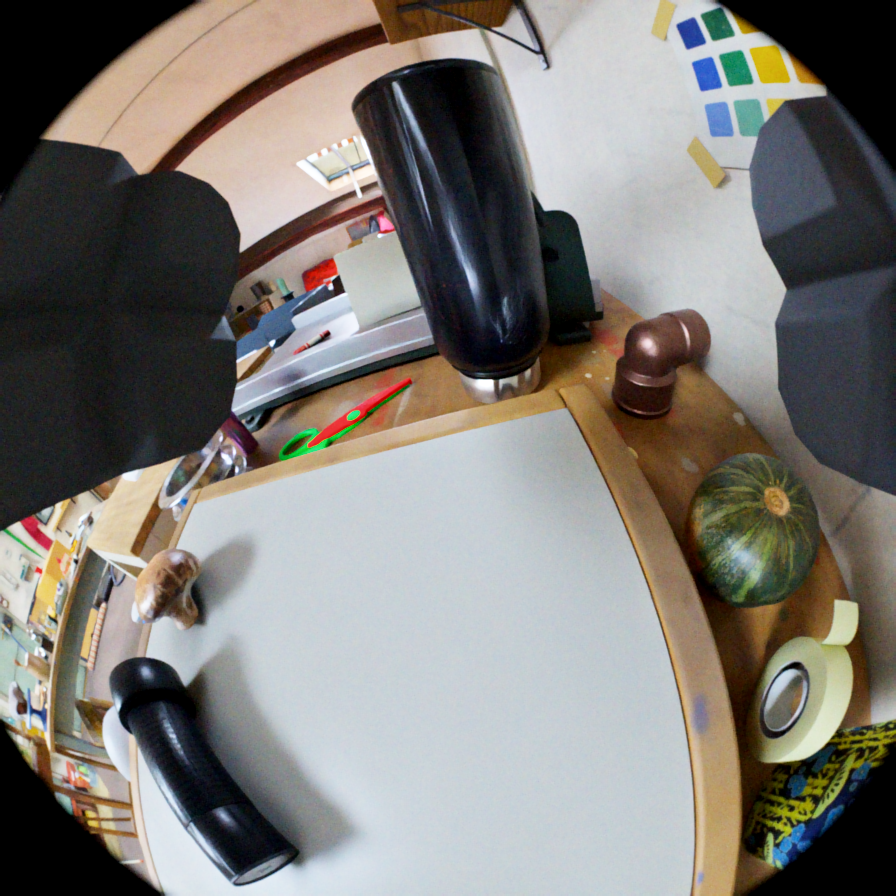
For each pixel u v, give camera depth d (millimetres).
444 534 105
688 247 169
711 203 115
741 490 82
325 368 322
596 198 276
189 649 89
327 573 105
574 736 51
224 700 71
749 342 143
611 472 102
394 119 81
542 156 352
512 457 121
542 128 287
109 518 287
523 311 169
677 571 71
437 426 145
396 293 362
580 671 64
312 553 114
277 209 2211
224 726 63
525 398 142
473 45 233
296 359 310
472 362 196
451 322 177
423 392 284
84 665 769
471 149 95
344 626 89
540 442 122
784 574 59
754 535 71
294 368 318
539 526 98
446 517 110
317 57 468
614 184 222
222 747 56
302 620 93
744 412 170
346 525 119
